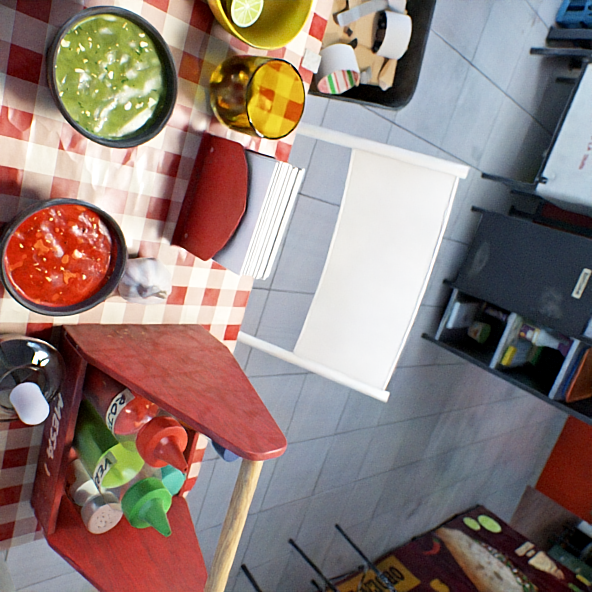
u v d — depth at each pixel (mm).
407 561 3317
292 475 2288
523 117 2443
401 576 3158
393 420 2740
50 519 540
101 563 530
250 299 1711
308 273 1853
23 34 417
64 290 470
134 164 519
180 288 613
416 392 2795
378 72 1085
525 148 2573
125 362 490
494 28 2033
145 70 444
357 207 869
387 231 859
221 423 435
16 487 568
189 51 512
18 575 1512
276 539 2404
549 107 2575
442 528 3805
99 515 536
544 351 2597
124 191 522
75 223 454
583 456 4891
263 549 2361
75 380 501
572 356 2093
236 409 465
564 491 4989
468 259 2418
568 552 7216
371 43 1011
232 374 534
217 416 444
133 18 411
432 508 3664
